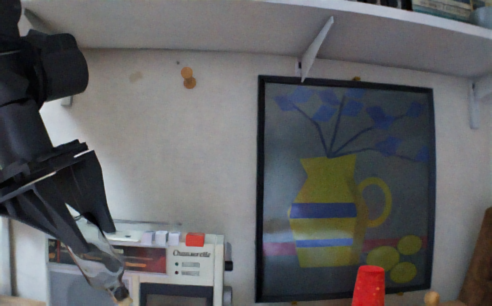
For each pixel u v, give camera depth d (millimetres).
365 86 676
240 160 658
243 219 652
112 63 647
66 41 330
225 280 642
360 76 689
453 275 684
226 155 656
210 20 513
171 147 648
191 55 661
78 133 634
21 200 279
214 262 500
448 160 697
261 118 651
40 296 607
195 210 645
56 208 260
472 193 698
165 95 653
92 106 639
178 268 496
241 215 652
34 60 296
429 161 682
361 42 568
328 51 626
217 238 546
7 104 274
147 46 628
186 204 645
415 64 652
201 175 650
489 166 707
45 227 282
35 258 612
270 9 470
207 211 647
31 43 277
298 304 651
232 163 656
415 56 607
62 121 632
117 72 647
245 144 660
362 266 615
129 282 490
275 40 588
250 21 513
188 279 496
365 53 620
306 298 638
